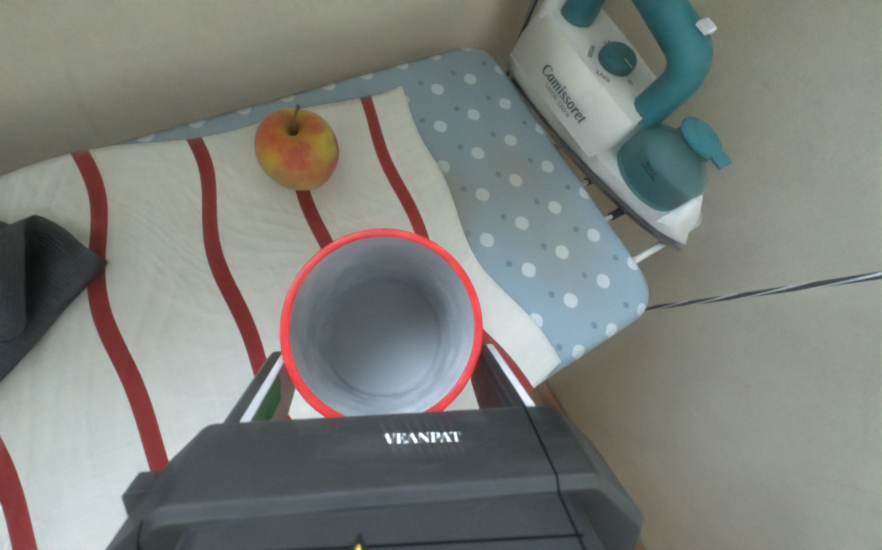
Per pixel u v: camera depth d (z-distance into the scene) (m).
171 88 0.308
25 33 0.230
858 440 0.432
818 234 0.385
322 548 0.065
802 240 0.399
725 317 0.514
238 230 0.280
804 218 0.390
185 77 0.305
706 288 0.520
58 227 0.248
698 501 0.722
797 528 0.553
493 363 0.144
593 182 0.379
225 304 0.262
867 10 0.298
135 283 0.256
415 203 0.314
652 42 0.449
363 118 0.332
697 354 0.580
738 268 0.471
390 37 0.374
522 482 0.077
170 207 0.277
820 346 0.426
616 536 0.084
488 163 0.342
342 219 0.298
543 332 0.299
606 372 0.810
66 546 0.206
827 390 0.439
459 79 0.369
